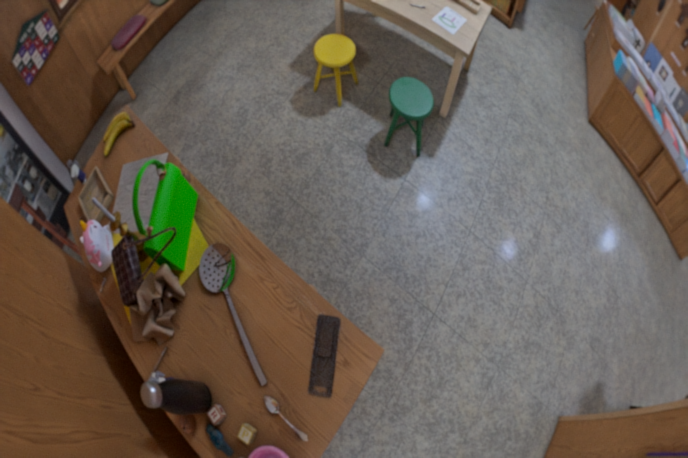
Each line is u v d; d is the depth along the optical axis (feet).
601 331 4.401
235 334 2.443
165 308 2.510
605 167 5.701
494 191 5.540
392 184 5.652
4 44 2.497
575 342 4.433
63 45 4.492
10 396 0.818
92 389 2.012
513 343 4.598
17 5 2.381
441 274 5.081
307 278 5.164
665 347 3.792
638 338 4.129
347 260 5.234
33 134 4.283
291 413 2.231
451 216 5.408
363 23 7.228
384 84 6.459
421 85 5.206
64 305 2.427
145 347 2.404
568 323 4.578
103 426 1.788
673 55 3.001
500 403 4.287
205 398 2.109
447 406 4.375
